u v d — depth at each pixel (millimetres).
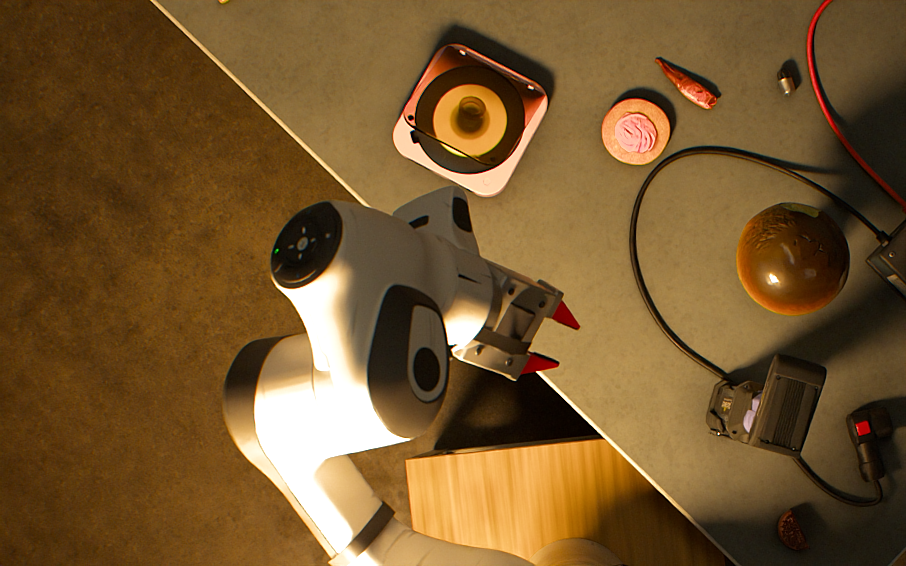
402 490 2773
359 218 1273
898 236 1934
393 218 1314
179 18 1943
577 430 2785
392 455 2768
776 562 2033
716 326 2010
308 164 2727
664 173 1994
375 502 1414
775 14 1990
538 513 2208
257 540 2762
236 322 2736
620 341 2004
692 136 1994
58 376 2721
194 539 2755
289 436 1315
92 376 2725
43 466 2729
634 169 1992
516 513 2206
